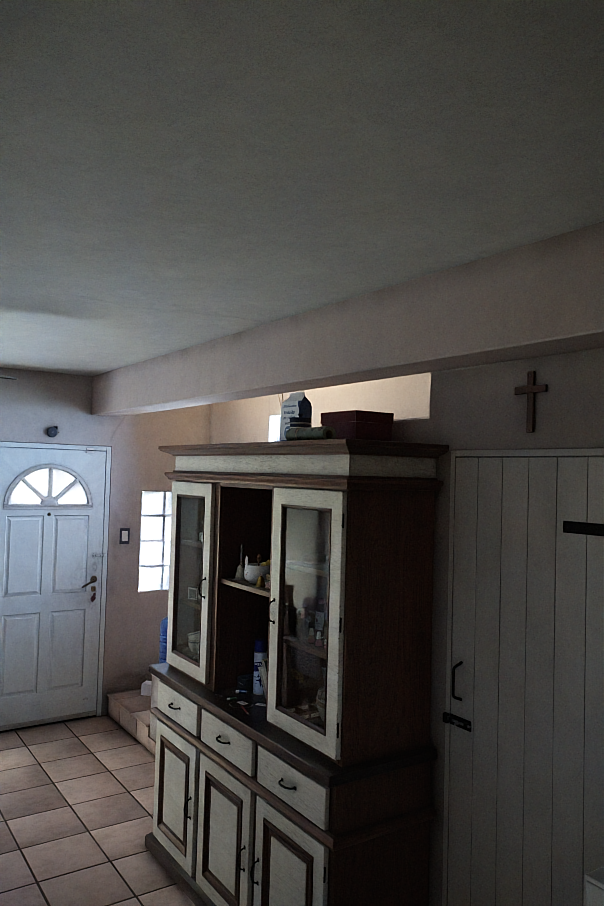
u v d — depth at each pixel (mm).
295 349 3154
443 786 2639
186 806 3303
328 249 2229
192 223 2030
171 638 3600
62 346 4175
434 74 1249
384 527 2567
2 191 1839
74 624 5422
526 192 1749
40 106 1401
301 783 2560
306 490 2660
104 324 3497
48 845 3635
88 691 5477
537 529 2323
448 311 2390
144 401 4601
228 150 1564
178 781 3401
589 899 1724
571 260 2005
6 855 3536
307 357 3074
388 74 1253
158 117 1428
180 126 1462
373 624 2535
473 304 2299
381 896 2532
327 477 2565
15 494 5215
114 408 5063
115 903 3173
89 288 2803
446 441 2690
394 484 2543
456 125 1426
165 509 5840
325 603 2995
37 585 5279
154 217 1992
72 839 3698
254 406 5441
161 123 1452
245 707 3048
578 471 2207
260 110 1388
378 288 2677
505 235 2059
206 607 3295
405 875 2594
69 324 3523
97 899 3196
